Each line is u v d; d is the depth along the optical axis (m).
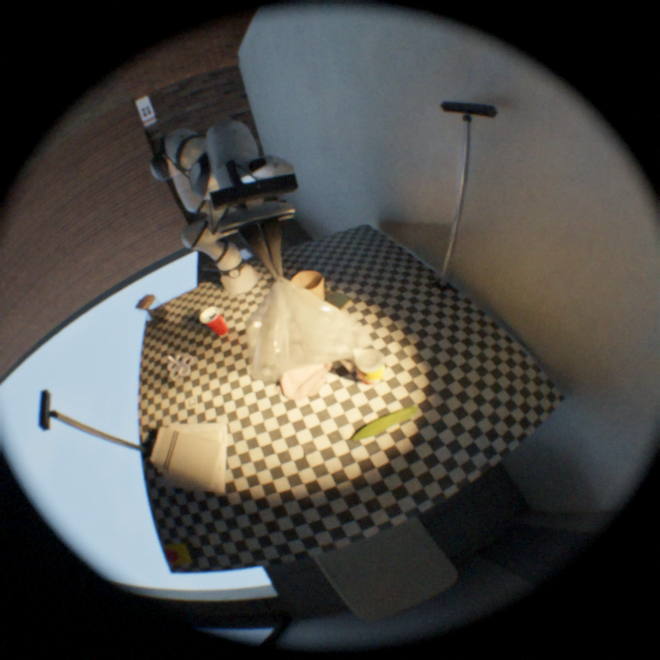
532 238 0.515
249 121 2.506
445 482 0.475
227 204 0.282
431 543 0.545
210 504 0.495
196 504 0.493
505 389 0.600
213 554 0.390
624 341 0.325
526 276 0.598
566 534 0.388
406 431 0.585
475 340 0.728
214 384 0.759
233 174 0.305
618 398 0.355
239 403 0.703
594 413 0.448
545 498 0.694
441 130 0.565
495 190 0.545
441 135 0.581
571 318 0.486
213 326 0.840
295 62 0.888
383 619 0.433
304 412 0.662
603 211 0.274
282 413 0.668
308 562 0.853
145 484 0.527
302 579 0.775
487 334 0.734
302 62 0.841
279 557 0.392
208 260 2.957
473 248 0.764
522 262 0.590
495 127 0.400
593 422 0.451
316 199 2.042
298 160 1.914
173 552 0.334
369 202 1.269
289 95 1.268
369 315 0.862
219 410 0.694
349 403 0.663
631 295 0.280
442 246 0.920
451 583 0.408
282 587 0.736
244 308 0.982
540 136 0.308
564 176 0.322
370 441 0.583
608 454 0.375
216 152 0.305
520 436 0.501
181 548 0.360
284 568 0.828
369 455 0.559
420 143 0.685
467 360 0.687
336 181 1.490
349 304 0.910
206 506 0.491
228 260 0.919
